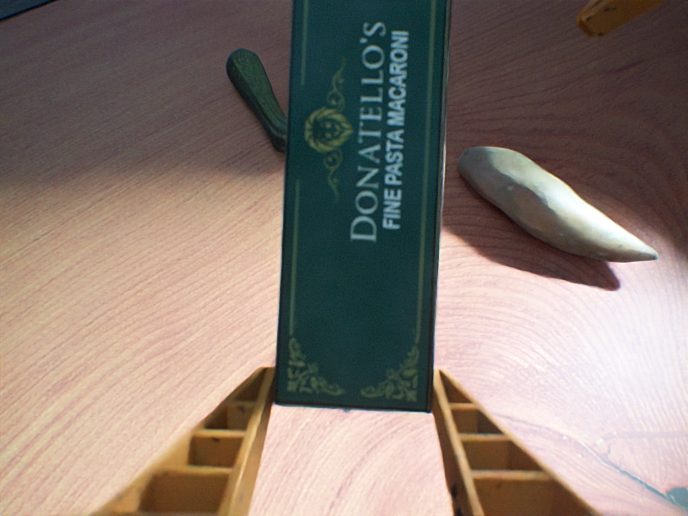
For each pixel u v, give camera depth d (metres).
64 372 0.440
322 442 0.418
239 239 0.524
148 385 0.437
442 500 0.398
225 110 0.628
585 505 0.094
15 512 0.380
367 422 0.428
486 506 0.103
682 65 0.720
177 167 0.573
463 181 0.581
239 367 0.449
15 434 0.410
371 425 0.427
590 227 0.498
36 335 0.457
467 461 0.115
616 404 0.446
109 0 0.744
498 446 0.114
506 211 0.527
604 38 0.748
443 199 0.565
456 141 0.616
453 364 0.460
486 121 0.638
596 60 0.718
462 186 0.577
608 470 0.416
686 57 0.731
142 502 0.100
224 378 0.443
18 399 0.426
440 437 0.125
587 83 0.689
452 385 0.137
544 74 0.695
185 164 0.576
